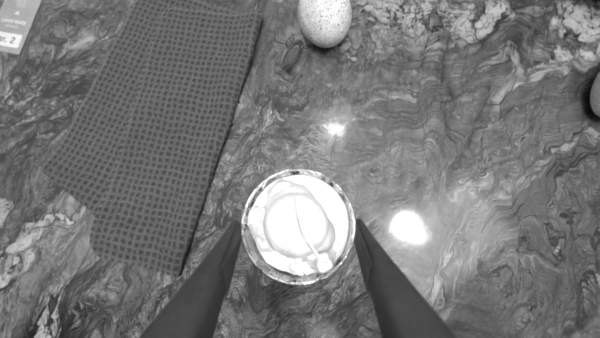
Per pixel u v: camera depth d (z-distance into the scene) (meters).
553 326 0.262
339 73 0.320
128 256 0.291
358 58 0.321
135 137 0.316
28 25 0.355
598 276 0.267
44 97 0.336
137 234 0.294
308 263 0.184
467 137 0.298
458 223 0.283
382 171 0.297
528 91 0.303
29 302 0.295
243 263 0.289
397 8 0.330
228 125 0.309
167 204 0.299
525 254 0.274
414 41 0.321
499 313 0.267
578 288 0.267
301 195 0.157
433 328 0.105
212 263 0.139
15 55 0.349
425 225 0.285
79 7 0.356
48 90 0.338
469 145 0.296
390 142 0.302
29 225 0.309
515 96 0.303
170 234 0.290
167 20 0.340
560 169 0.287
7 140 0.329
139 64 0.333
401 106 0.308
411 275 0.277
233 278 0.287
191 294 0.120
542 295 0.267
